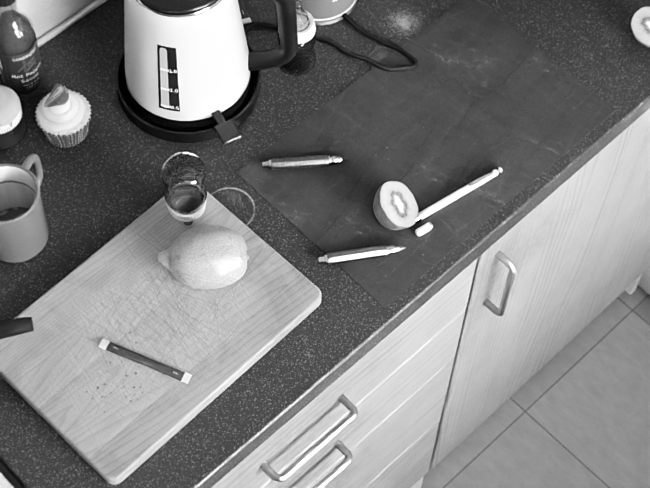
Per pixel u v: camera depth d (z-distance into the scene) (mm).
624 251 2406
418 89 1890
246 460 1693
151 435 1623
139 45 1740
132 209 1790
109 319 1693
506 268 1951
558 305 2315
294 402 1668
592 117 1876
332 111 1869
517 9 1964
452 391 2183
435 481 2591
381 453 2125
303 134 1850
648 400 2681
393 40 1931
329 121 1861
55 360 1665
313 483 1968
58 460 1623
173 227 1757
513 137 1857
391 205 1755
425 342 1907
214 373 1663
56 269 1745
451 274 1775
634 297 2788
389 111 1872
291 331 1712
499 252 1868
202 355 1674
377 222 1788
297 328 1715
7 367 1659
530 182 1824
